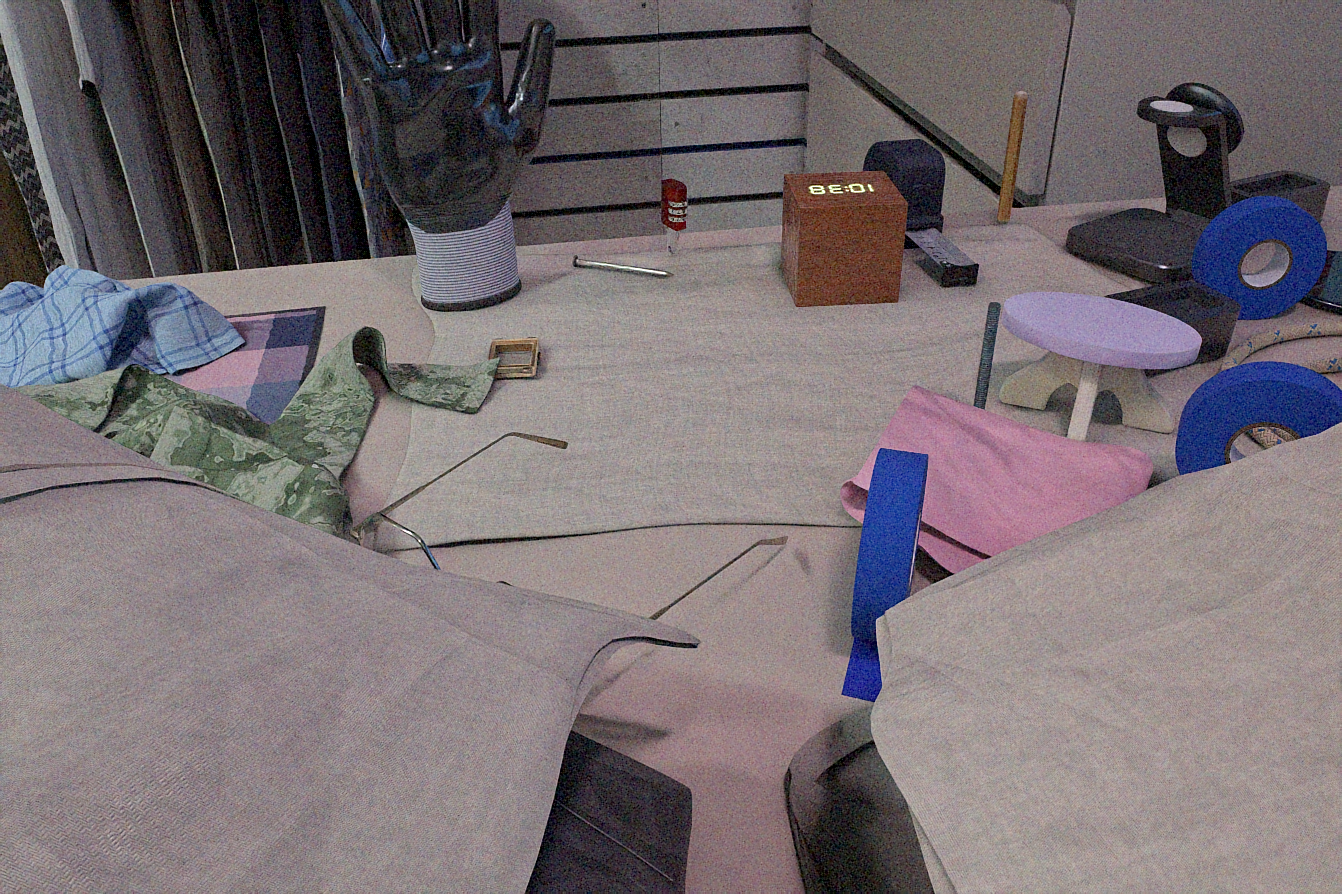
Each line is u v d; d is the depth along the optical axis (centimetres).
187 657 17.7
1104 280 73.0
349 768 18.0
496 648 24.1
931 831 24.1
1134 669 27.0
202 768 16.0
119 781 14.9
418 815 18.1
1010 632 30.5
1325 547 26.7
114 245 147.7
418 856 17.4
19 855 13.4
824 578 47.3
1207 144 72.5
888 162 77.1
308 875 16.0
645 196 199.6
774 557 48.6
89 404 56.6
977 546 47.7
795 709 40.8
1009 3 106.8
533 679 23.3
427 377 62.4
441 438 57.5
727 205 203.1
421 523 50.8
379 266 77.9
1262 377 46.6
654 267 76.3
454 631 23.9
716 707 41.0
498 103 66.8
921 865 32.7
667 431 57.7
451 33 63.7
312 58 140.0
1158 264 71.6
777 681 42.1
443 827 18.2
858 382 61.8
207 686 17.0
